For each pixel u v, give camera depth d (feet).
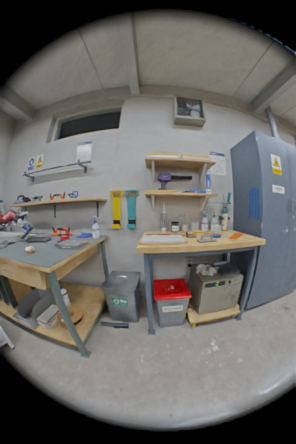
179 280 3.876
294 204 3.155
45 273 1.647
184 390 1.236
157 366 1.860
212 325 3.106
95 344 2.254
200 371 1.660
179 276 4.739
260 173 3.010
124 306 3.223
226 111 4.305
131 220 4.282
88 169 4.153
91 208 4.288
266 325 2.541
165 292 3.233
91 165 4.149
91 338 2.420
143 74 3.333
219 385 1.227
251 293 3.280
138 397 1.064
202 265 3.853
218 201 4.602
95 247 3.919
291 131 4.538
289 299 3.271
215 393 1.065
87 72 2.662
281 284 3.401
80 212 4.265
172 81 3.773
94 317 2.791
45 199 4.080
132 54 2.008
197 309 3.366
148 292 2.784
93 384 1.150
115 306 3.217
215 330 2.884
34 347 1.411
